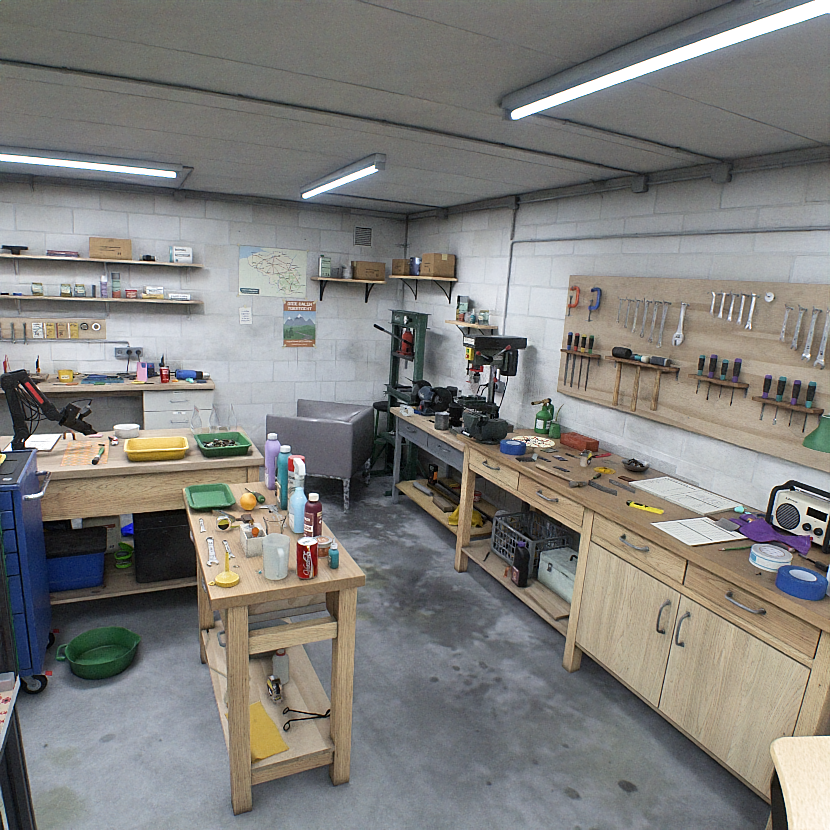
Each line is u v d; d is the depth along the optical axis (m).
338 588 1.865
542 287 3.876
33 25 1.565
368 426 4.854
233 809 1.912
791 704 1.806
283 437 4.510
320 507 2.080
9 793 1.246
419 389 4.628
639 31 1.415
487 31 1.490
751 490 2.591
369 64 1.782
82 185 4.448
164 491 2.893
